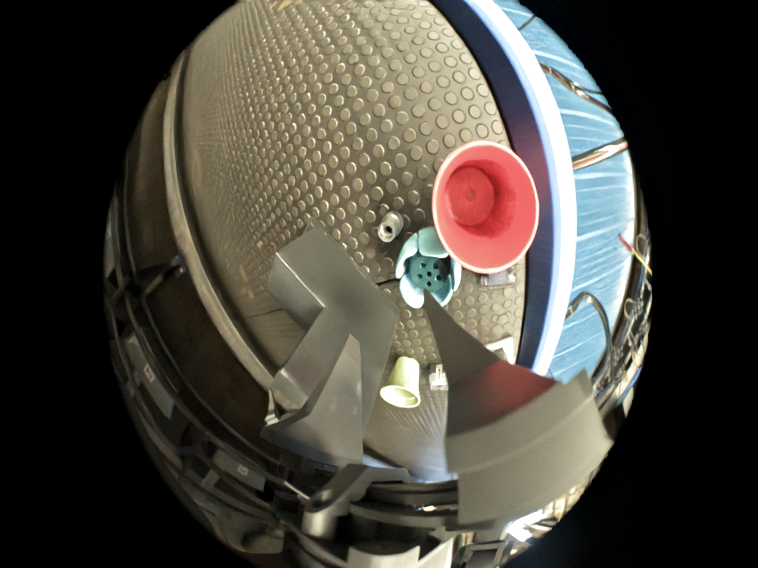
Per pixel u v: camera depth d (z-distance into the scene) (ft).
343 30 0.355
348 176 0.783
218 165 1.012
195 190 1.379
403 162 0.675
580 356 2.946
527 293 0.715
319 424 0.229
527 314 0.748
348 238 0.953
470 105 0.449
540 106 0.230
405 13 0.245
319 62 0.485
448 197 0.657
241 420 2.668
